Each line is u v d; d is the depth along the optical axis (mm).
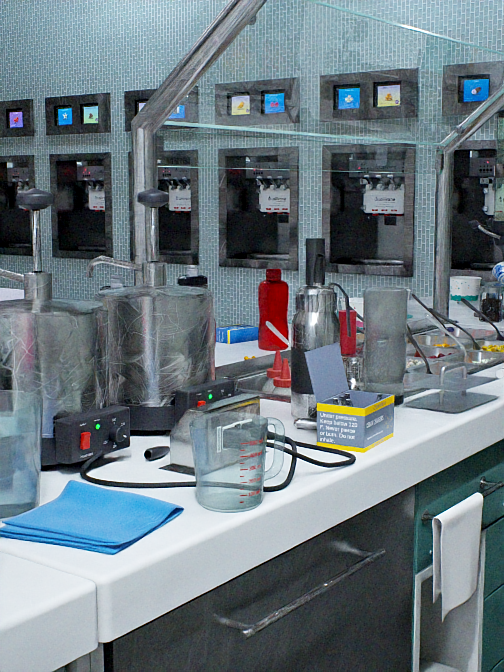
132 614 1039
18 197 1397
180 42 6422
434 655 1934
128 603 1033
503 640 1982
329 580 1326
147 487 1302
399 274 5667
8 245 7842
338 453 1464
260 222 6555
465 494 1769
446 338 2601
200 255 6528
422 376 2066
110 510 1179
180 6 6388
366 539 1483
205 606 1174
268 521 1231
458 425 1672
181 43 6418
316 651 1392
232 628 1222
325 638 1409
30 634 925
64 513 1169
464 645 1893
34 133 7317
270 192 6391
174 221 6988
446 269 2894
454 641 1904
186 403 1542
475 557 1729
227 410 1395
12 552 1081
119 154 6845
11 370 1351
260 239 6571
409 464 1534
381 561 1528
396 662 1599
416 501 1615
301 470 1385
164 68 6524
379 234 6046
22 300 1417
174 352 1558
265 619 1207
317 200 5951
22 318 1339
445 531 1618
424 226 5558
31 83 7274
